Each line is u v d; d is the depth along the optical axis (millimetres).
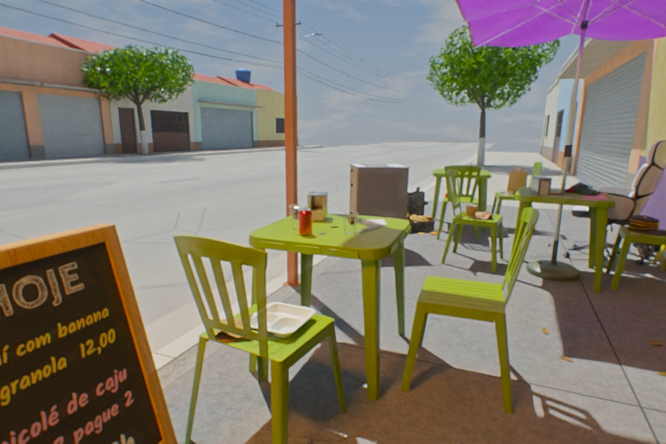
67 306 1145
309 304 2680
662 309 2918
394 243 1903
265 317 1333
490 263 3917
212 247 1297
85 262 1210
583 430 1712
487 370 2140
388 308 2885
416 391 1959
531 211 1919
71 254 1176
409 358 1933
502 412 1818
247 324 1387
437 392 1953
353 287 3270
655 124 5673
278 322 1602
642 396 1940
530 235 1679
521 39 4019
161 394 1368
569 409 1842
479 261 3975
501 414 1805
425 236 4920
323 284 3328
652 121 5806
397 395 1928
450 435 1676
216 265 1330
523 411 1826
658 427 1735
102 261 1258
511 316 2779
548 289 3273
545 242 4705
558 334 2535
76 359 1146
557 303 3002
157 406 1348
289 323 1624
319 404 1858
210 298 1424
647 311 2882
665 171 5152
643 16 3472
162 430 1352
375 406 1849
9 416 986
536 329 2597
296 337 1548
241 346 1479
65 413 1099
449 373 2110
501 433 1690
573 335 2524
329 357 2248
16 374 1011
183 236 1362
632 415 1807
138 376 1311
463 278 3501
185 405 1841
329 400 1887
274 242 1891
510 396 1805
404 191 4063
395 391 1958
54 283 1123
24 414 1014
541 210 6699
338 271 3644
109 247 1277
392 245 1867
